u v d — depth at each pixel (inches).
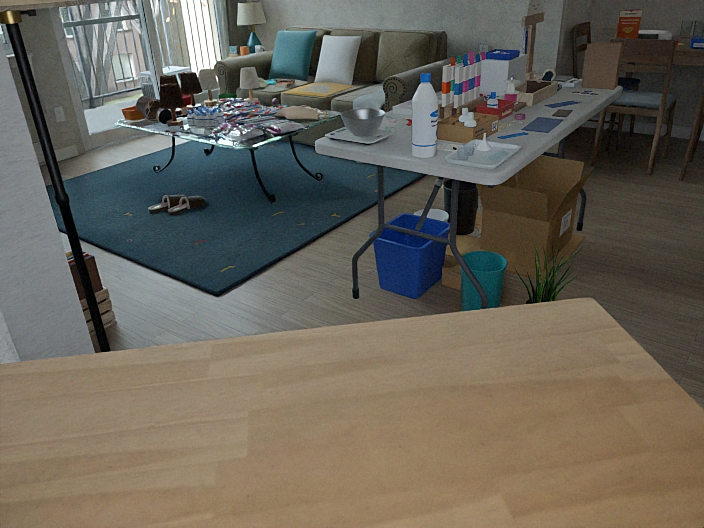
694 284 102.20
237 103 161.11
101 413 29.22
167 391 30.52
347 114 87.62
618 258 111.79
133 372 32.07
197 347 33.92
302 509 23.64
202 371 31.91
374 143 84.83
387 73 184.12
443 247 103.35
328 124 176.83
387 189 148.38
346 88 183.36
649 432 26.63
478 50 178.41
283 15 217.14
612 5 176.26
